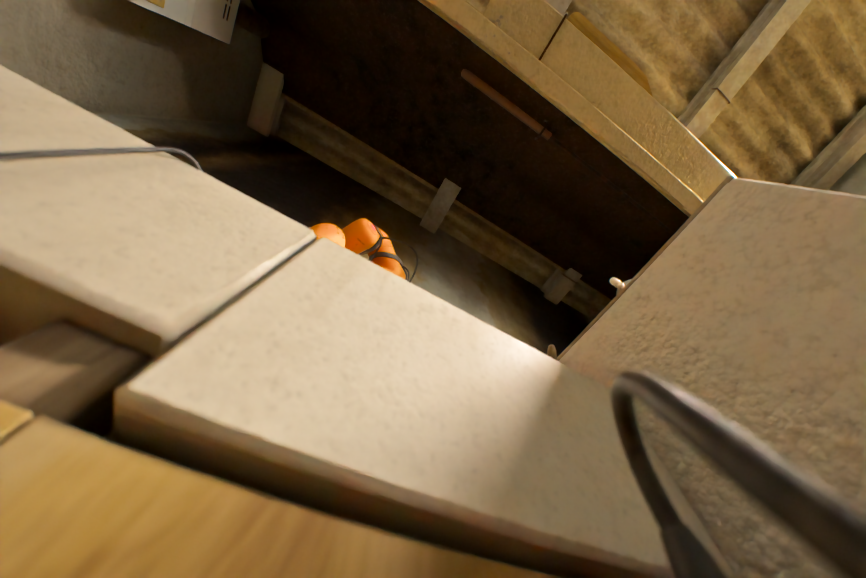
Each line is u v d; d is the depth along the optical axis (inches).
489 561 6.85
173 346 6.50
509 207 75.13
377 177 80.81
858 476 9.02
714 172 43.84
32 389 5.16
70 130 10.05
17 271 5.85
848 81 71.02
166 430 5.49
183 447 5.73
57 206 7.36
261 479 6.20
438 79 47.66
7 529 3.61
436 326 13.22
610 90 39.18
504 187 70.46
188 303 7.36
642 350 18.99
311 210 49.81
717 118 75.74
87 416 5.58
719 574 5.03
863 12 62.72
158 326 6.60
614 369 20.26
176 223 9.38
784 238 14.37
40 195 7.32
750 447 2.75
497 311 59.89
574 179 54.92
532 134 49.00
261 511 5.37
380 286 13.34
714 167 43.51
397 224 69.67
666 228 49.34
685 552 5.46
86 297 6.22
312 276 11.16
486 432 9.55
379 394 8.44
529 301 78.59
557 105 40.19
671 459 14.52
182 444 5.68
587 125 40.45
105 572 3.83
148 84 42.15
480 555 7.82
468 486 7.59
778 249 14.42
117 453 4.87
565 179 56.43
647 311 20.03
